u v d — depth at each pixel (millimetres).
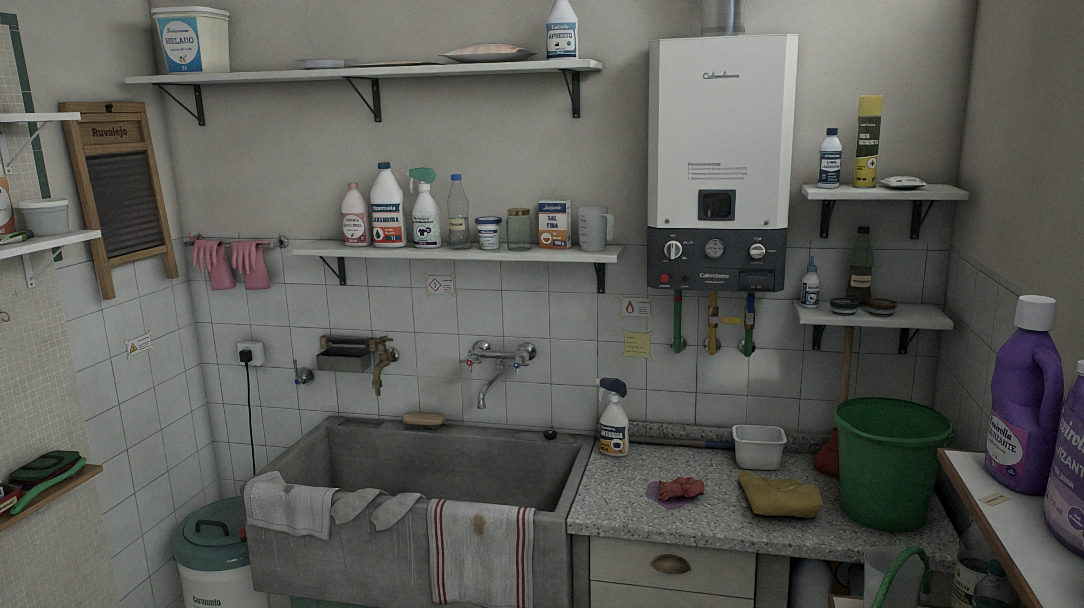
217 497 2801
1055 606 924
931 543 1781
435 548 2022
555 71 2120
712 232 1940
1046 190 1445
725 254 1947
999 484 1215
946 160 1985
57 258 2087
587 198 2225
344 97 2315
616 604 2007
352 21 2250
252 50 2344
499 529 1962
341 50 2280
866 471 1810
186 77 2176
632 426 2352
